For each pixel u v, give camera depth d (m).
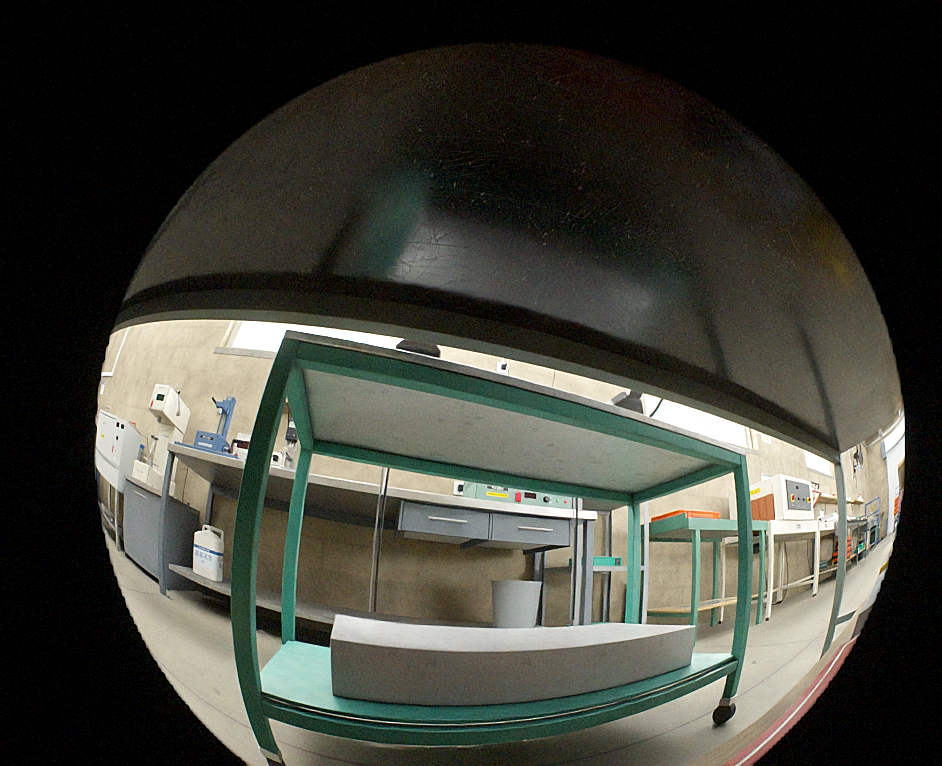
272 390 0.445
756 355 0.503
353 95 0.158
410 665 0.479
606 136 0.224
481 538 1.679
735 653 0.644
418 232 0.361
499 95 0.188
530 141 0.244
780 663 0.868
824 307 0.336
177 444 1.289
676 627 0.718
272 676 0.401
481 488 1.744
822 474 4.214
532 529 1.718
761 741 0.072
